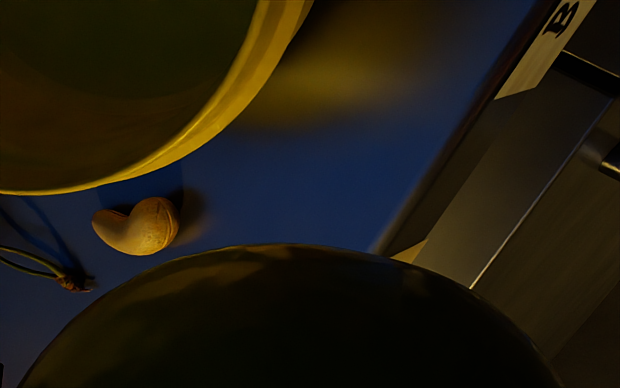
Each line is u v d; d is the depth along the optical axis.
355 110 0.258
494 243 0.422
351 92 0.257
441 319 0.121
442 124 0.248
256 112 0.271
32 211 0.317
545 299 0.640
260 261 0.126
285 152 0.270
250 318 0.115
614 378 1.208
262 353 0.111
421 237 0.284
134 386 0.112
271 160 0.273
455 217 0.427
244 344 0.113
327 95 0.260
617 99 0.388
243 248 0.131
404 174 0.256
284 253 0.129
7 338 0.336
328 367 0.110
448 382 0.113
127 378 0.114
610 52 0.382
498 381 0.117
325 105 0.261
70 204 0.309
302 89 0.263
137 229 0.283
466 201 0.423
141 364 0.114
